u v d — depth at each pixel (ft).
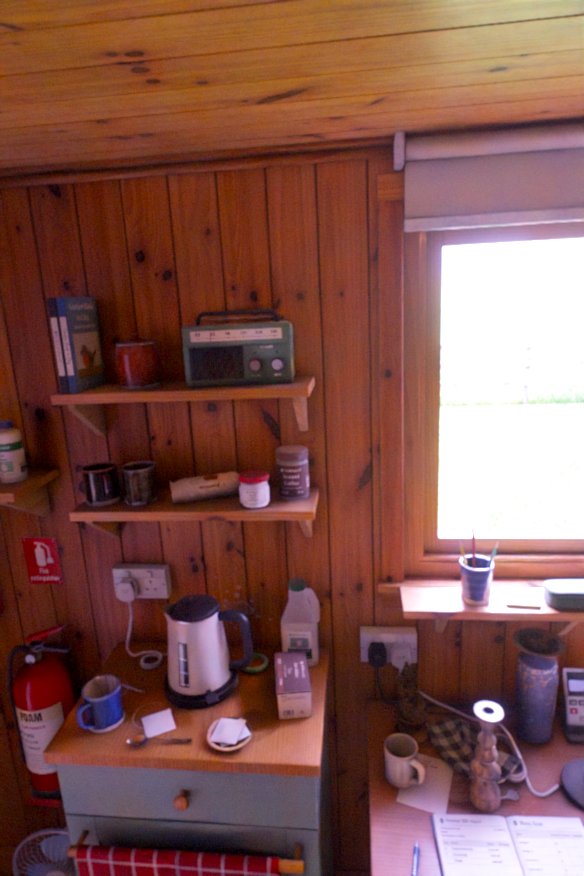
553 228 4.024
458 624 4.713
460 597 4.354
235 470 4.586
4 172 4.052
